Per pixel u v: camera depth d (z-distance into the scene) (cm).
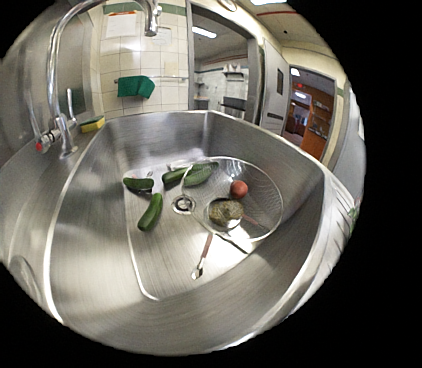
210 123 55.9
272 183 28.2
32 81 6.1
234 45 146.4
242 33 60.6
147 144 52.4
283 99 109.3
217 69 262.0
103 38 39.0
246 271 10.4
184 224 31.9
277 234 16.3
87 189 15.4
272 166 28.0
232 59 195.8
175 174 46.7
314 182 12.3
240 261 18.9
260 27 43.7
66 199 9.2
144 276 18.0
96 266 8.4
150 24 9.3
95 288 5.2
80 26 11.2
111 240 16.9
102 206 19.4
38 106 10.2
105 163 29.2
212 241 26.1
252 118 125.9
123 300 7.0
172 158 60.7
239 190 29.0
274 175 27.4
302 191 16.5
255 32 51.7
